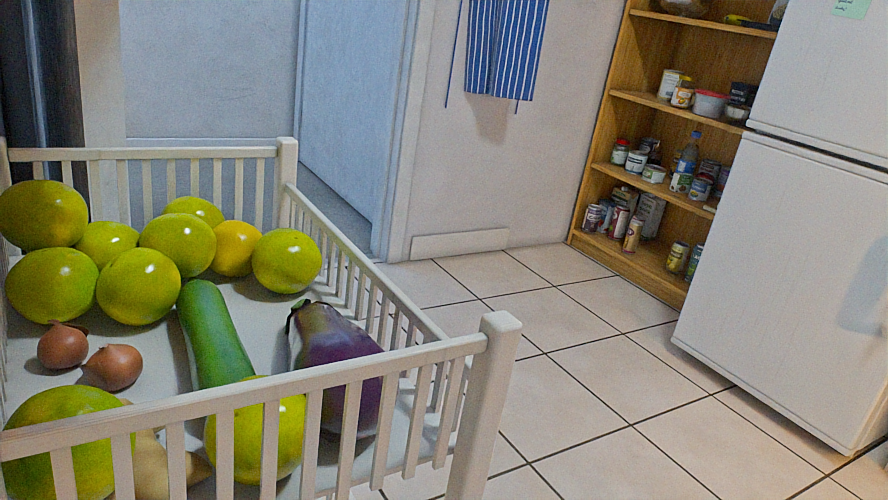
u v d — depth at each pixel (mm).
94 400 322
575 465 1383
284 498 378
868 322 1410
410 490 1241
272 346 523
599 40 2302
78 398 318
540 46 1940
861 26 1362
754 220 1619
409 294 2010
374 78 2363
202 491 373
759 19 2176
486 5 1930
